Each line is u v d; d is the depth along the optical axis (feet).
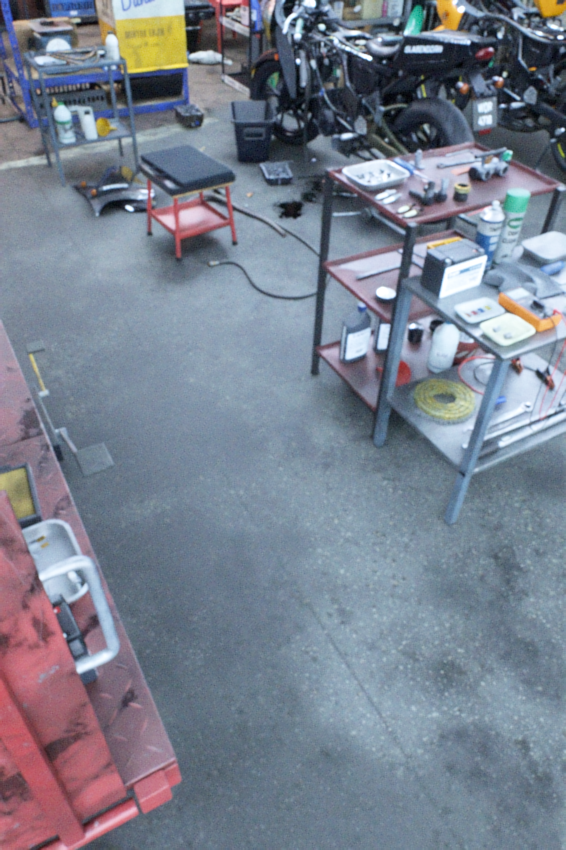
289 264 10.474
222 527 6.464
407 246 5.785
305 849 4.429
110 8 14.564
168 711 5.097
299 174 13.276
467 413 6.593
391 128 10.905
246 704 5.155
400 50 9.995
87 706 2.178
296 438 7.450
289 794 4.680
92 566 1.851
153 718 2.815
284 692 5.236
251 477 6.978
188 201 11.116
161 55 15.167
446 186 6.006
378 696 5.234
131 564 6.108
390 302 6.713
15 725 1.942
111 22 14.795
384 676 5.360
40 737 2.142
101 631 3.113
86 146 14.130
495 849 4.460
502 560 6.262
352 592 5.949
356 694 5.241
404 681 5.333
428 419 6.578
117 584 5.942
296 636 5.606
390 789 4.723
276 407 7.844
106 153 13.839
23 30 14.587
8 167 13.138
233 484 6.896
